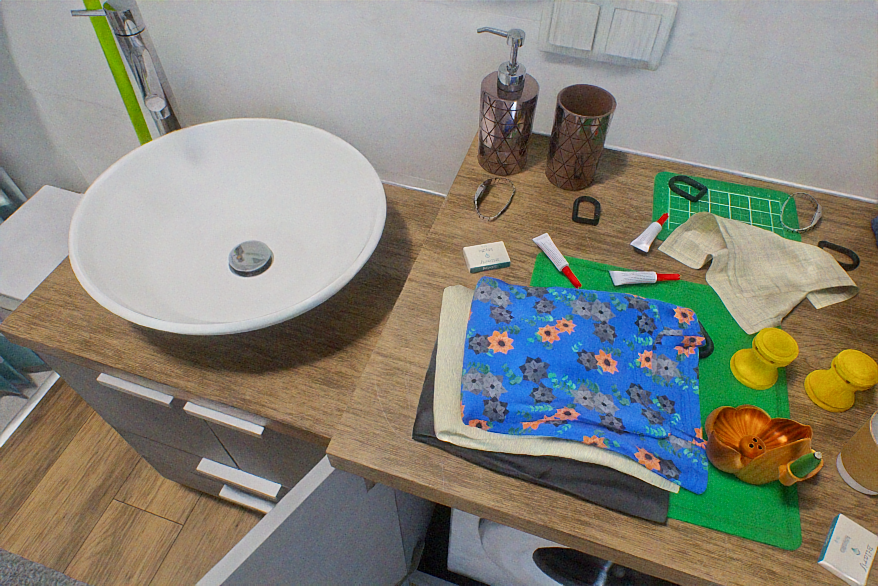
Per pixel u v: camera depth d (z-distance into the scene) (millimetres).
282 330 831
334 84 903
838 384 558
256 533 556
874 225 720
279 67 912
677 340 608
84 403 1568
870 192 759
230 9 859
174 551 1340
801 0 620
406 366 605
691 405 574
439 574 1312
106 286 737
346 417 569
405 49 817
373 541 860
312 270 856
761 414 557
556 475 525
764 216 742
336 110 941
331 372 790
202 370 790
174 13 897
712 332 630
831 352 620
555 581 1021
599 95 721
